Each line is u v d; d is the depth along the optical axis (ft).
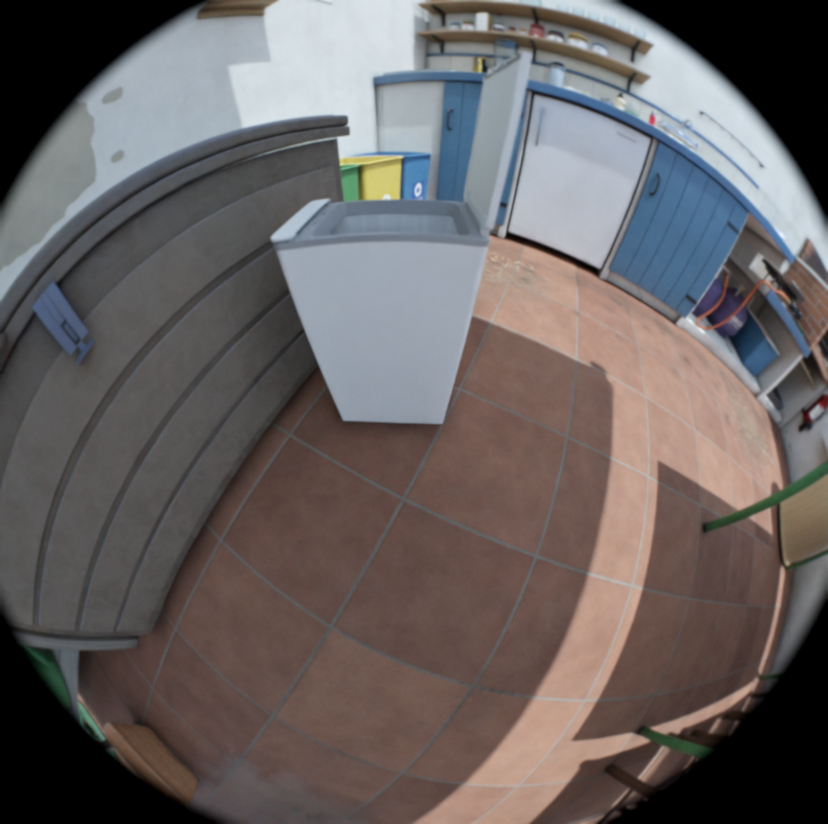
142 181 0.326
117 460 0.681
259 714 0.718
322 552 1.447
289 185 0.970
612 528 1.479
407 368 1.383
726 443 1.787
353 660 1.079
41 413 0.264
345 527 1.540
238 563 1.344
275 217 1.029
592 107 1.215
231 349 1.204
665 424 1.948
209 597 1.172
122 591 0.636
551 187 2.674
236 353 1.247
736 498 1.380
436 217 1.081
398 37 1.219
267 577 1.323
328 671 1.019
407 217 1.087
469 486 1.695
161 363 0.822
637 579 1.232
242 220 0.872
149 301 0.651
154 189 0.394
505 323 2.558
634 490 1.619
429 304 1.014
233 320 1.134
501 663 1.055
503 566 1.411
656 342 2.652
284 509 1.576
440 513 1.602
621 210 2.315
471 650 1.123
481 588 1.342
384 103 2.331
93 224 0.249
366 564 1.423
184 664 0.796
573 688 0.850
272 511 1.562
